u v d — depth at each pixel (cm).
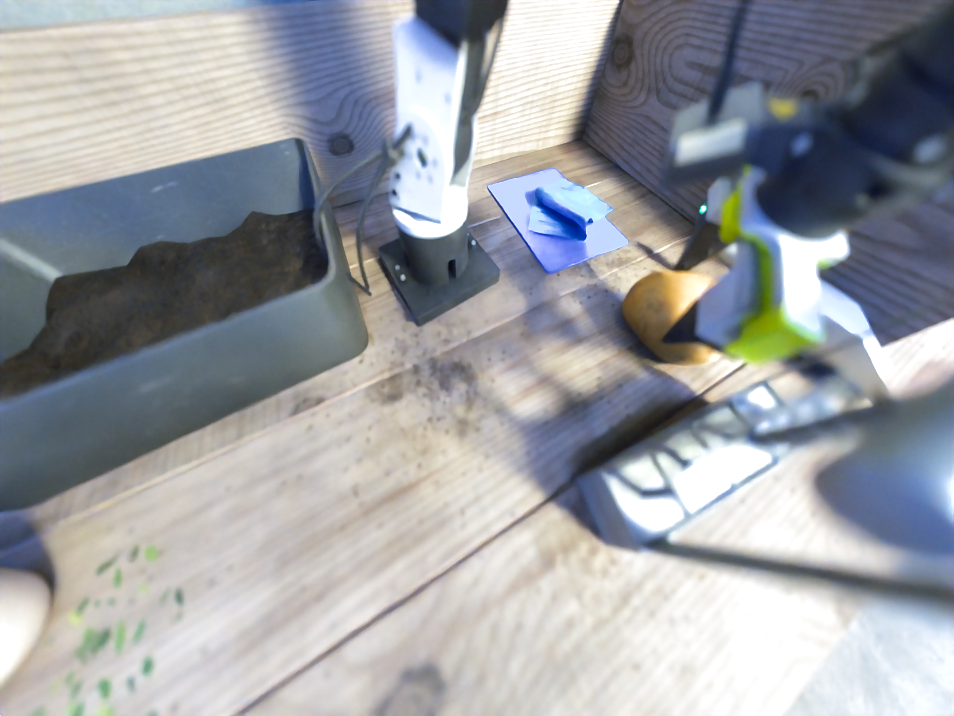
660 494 14.8
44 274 26.6
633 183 44.0
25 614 15.8
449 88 16.0
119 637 16.7
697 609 17.5
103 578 18.2
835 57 23.7
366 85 31.8
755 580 18.3
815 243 14.4
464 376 25.9
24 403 14.2
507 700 15.5
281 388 24.2
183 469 21.9
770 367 26.7
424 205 23.1
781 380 25.9
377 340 28.1
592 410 24.3
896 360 27.1
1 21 20.9
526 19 34.4
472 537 19.4
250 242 30.8
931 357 27.3
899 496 5.4
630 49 39.0
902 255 23.6
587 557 18.8
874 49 13.8
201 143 29.0
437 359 26.9
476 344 27.9
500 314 29.9
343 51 29.0
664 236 37.1
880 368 25.3
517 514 20.2
